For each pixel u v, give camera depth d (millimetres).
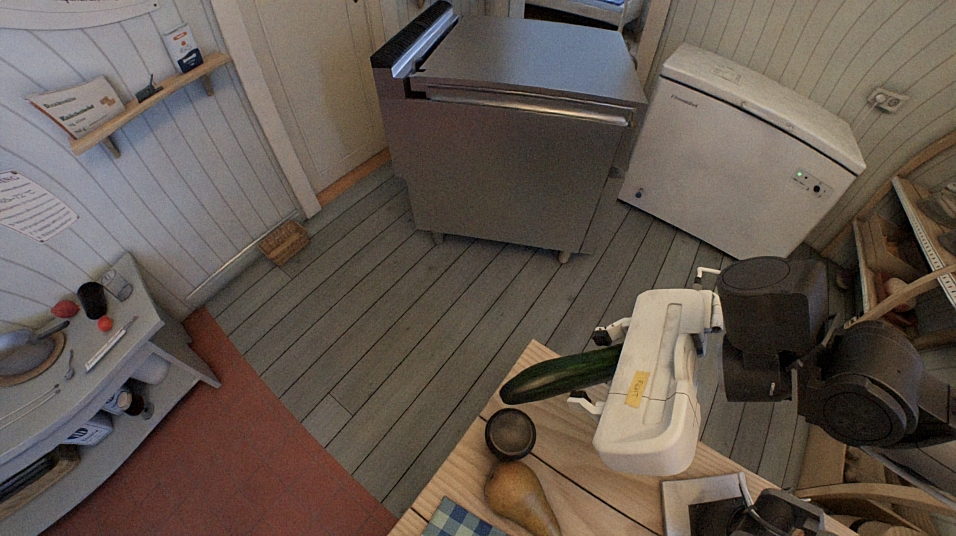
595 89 986
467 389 1313
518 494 389
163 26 805
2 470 651
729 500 412
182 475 1027
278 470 1095
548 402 525
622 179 1178
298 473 1096
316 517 1012
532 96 1054
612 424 262
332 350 1393
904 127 1085
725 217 1571
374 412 1247
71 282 886
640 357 302
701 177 1522
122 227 1013
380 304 1533
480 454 478
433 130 1157
